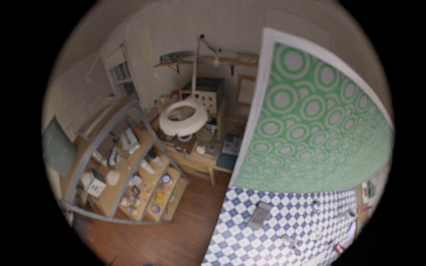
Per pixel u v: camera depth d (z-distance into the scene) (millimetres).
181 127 377
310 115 216
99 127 316
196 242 930
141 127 1433
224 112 1075
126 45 846
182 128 376
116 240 524
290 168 403
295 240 354
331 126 201
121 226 810
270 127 282
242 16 518
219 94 868
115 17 293
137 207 609
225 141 1049
